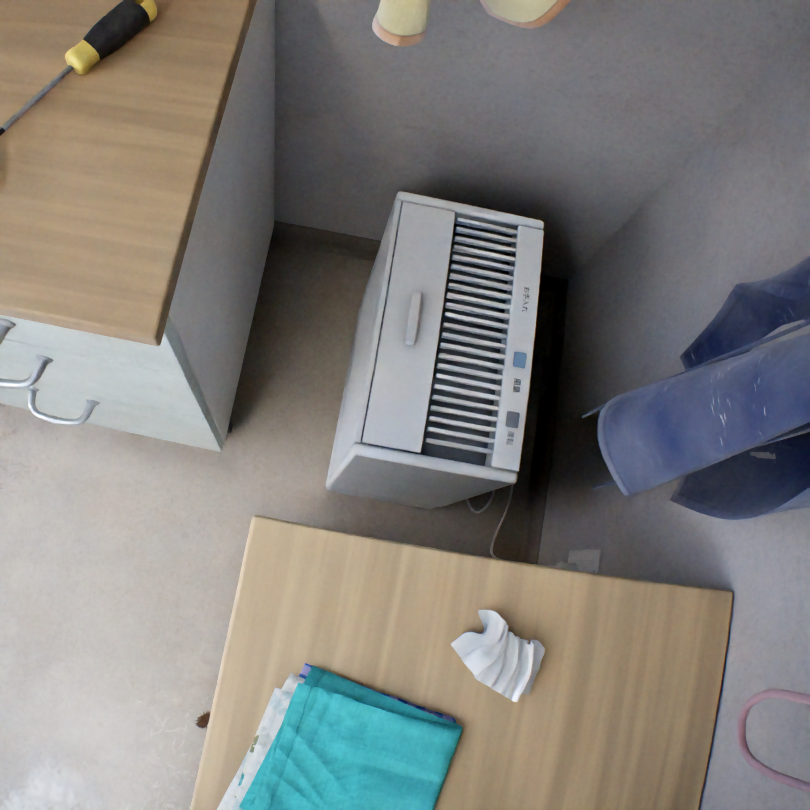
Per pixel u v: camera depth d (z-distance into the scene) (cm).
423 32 66.6
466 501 139.3
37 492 138.9
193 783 123.6
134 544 136.4
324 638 65.0
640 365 102.6
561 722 62.6
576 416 125.3
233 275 100.4
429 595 66.2
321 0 84.5
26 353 84.3
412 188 123.7
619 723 62.4
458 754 61.8
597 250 129.6
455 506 139.1
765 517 64.3
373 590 66.3
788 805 47.8
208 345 90.0
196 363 83.4
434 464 89.6
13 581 133.9
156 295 60.5
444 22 83.7
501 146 106.0
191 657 130.5
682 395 64.4
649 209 108.3
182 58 67.4
